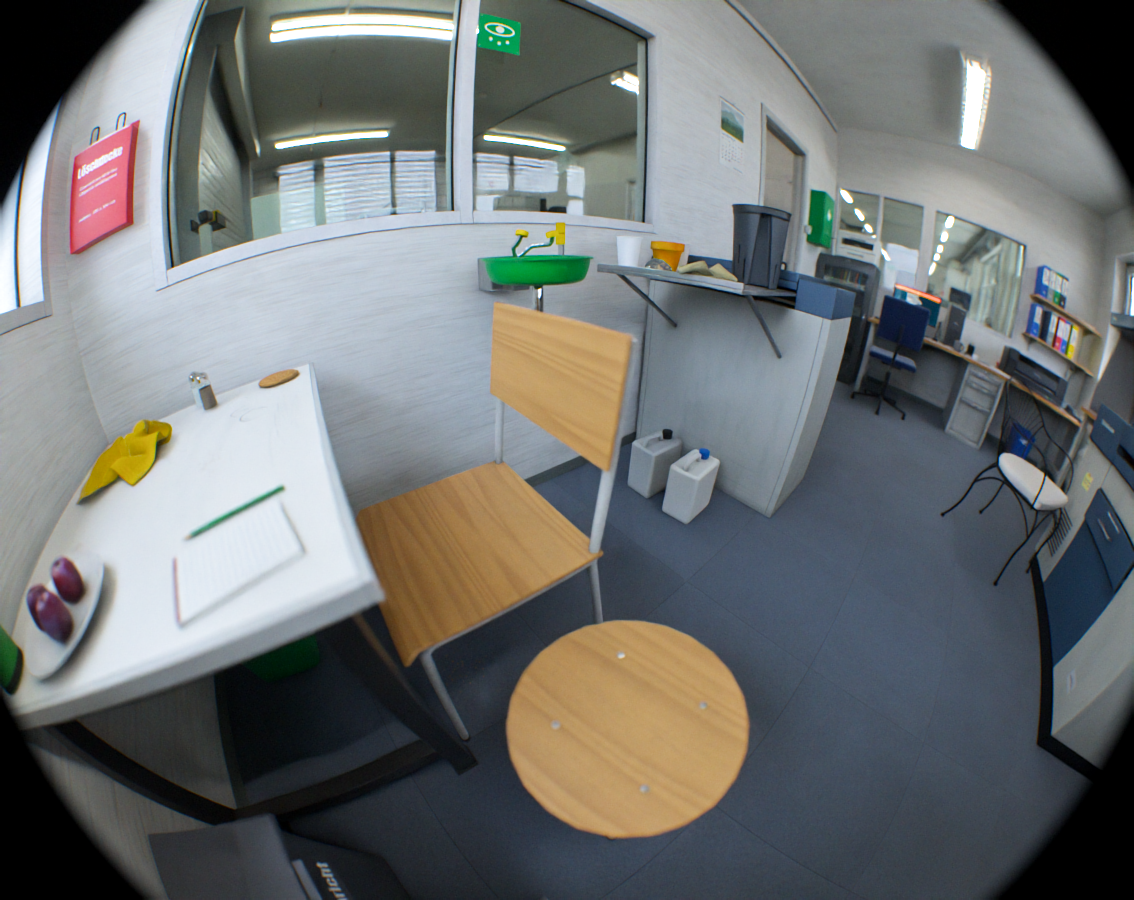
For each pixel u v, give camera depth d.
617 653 0.482
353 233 0.741
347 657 0.307
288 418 0.505
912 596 0.953
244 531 0.271
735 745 0.345
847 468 1.731
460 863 0.415
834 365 1.226
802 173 2.115
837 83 1.458
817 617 0.965
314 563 0.260
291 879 0.130
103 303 0.321
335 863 0.238
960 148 1.279
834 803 0.453
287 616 0.211
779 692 0.769
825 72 1.377
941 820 0.248
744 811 0.505
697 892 0.346
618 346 0.485
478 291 1.061
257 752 0.505
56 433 0.216
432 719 0.453
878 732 0.579
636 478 1.528
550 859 0.445
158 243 0.387
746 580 1.131
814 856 0.347
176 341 0.529
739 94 1.309
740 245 0.955
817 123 1.970
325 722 0.651
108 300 0.332
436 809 0.523
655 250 1.129
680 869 0.406
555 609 1.054
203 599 0.194
